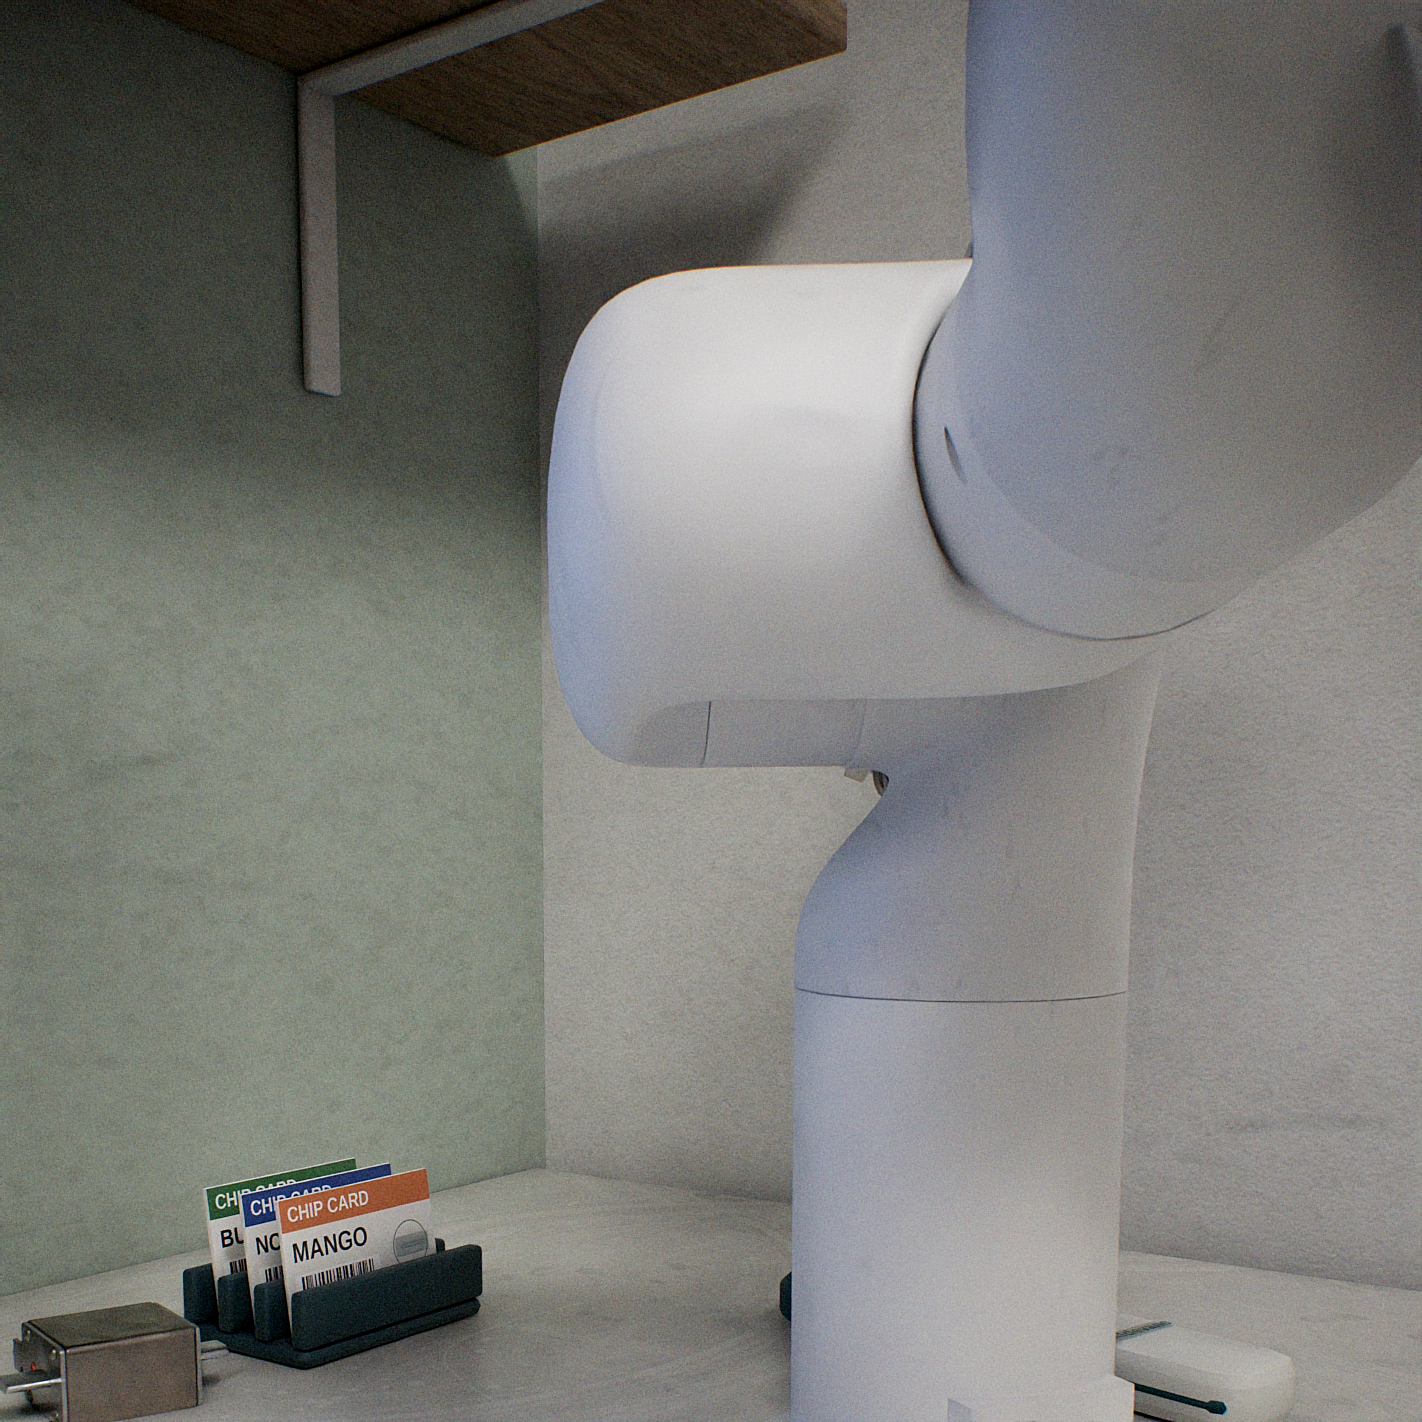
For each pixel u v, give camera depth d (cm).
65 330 80.4
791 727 50.5
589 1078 108.6
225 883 89.9
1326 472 29.5
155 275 83.9
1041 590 36.4
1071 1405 51.2
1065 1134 50.5
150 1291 81.4
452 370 99.8
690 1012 103.6
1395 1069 80.6
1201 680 84.0
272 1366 70.0
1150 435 28.4
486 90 91.4
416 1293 73.6
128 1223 86.8
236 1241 74.0
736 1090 102.3
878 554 38.0
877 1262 51.5
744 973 101.1
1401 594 78.4
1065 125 24.5
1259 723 82.6
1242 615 82.6
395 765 98.6
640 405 37.8
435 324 98.5
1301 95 24.2
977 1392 50.9
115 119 81.6
